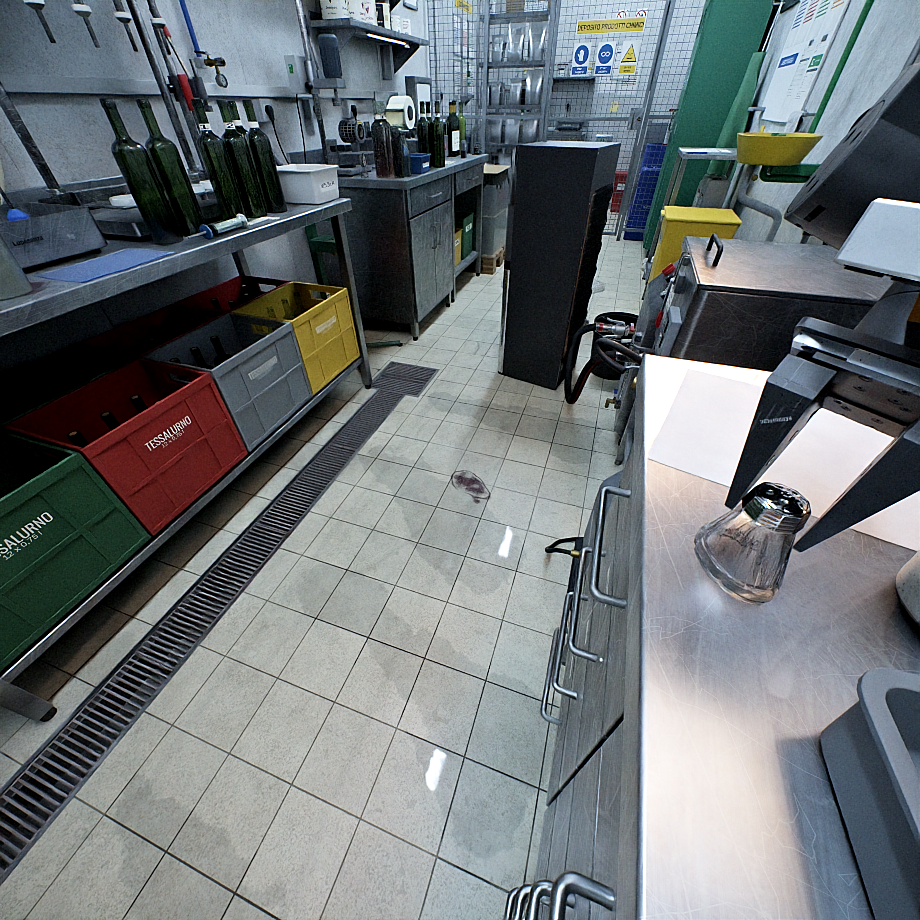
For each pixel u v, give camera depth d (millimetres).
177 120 1374
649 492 362
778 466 385
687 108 3255
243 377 1373
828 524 233
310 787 913
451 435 1881
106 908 777
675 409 458
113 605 1250
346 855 829
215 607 1371
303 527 1476
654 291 1545
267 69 1954
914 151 191
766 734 223
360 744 973
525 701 1041
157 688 1071
